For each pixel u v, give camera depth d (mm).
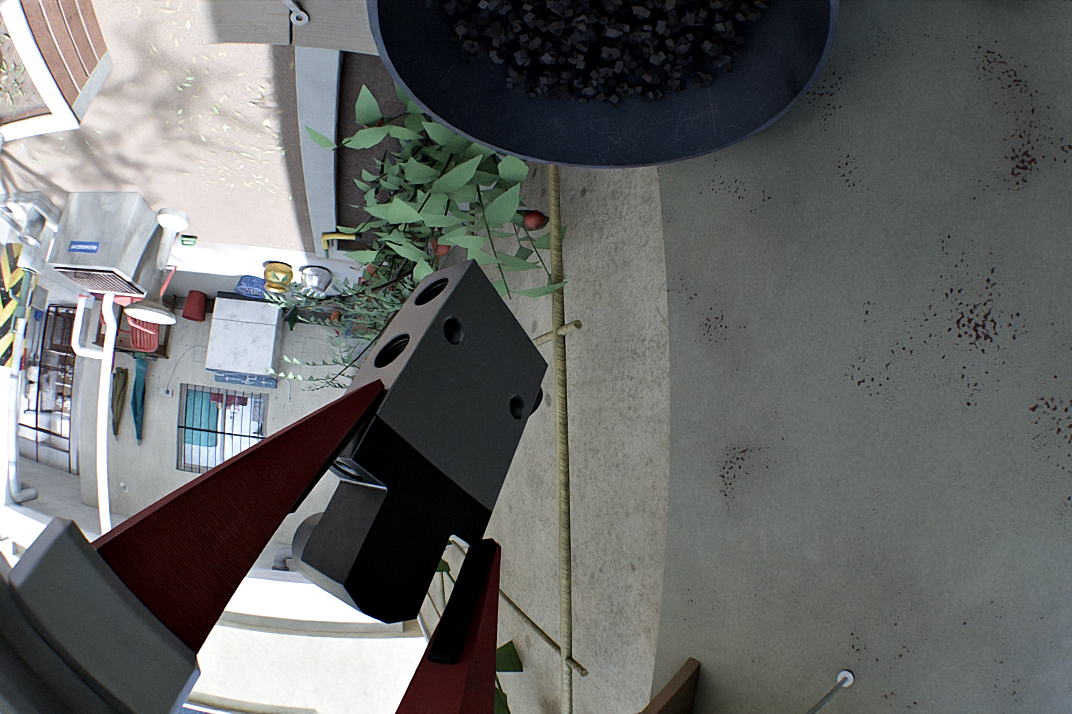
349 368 4545
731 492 324
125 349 2959
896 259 207
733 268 350
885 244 215
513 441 104
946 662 116
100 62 611
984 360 147
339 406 63
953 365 167
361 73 785
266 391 4075
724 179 362
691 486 369
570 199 750
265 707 1935
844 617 201
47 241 1490
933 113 164
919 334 191
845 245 246
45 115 488
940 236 175
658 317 498
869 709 150
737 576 299
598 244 644
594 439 601
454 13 252
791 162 289
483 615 74
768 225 314
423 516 77
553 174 584
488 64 309
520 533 807
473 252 525
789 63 221
